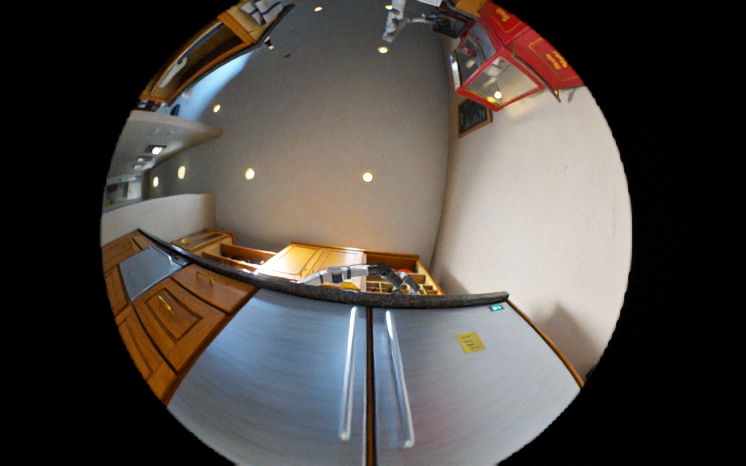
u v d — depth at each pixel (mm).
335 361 273
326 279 825
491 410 108
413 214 2001
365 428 128
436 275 1918
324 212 1999
